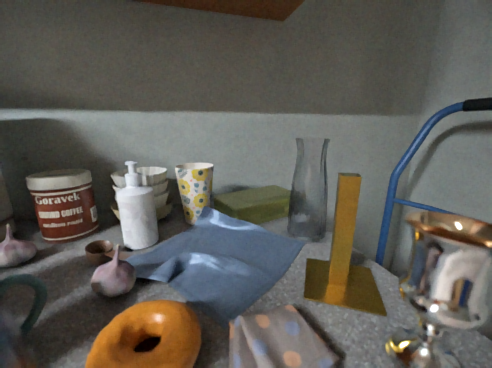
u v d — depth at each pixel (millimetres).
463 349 235
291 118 717
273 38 641
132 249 428
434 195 840
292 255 405
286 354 210
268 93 676
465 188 748
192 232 494
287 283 335
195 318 237
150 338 248
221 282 336
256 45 633
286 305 271
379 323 266
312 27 665
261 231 492
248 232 492
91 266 376
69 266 377
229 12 573
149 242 433
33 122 532
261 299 304
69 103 543
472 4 695
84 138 570
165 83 591
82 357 229
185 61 592
